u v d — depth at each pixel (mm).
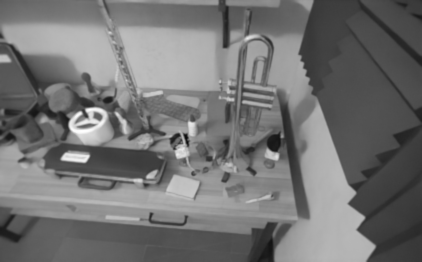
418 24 304
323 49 604
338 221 526
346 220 492
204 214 663
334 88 538
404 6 339
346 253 483
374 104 362
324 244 592
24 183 717
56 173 719
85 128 774
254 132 675
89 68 1043
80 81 1105
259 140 834
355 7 471
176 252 1261
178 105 977
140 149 817
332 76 565
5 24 914
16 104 948
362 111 411
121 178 690
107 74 1060
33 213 1233
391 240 330
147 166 698
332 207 561
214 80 1036
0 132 836
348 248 477
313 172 702
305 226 741
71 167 694
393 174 324
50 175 704
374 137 369
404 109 325
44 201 689
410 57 324
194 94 1047
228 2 607
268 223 754
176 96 1028
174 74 1029
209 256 1248
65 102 844
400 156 303
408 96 295
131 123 859
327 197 592
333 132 513
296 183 869
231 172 734
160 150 814
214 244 1292
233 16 819
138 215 769
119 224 1368
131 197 686
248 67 971
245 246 1285
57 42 956
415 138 278
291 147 973
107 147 751
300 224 792
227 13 802
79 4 832
